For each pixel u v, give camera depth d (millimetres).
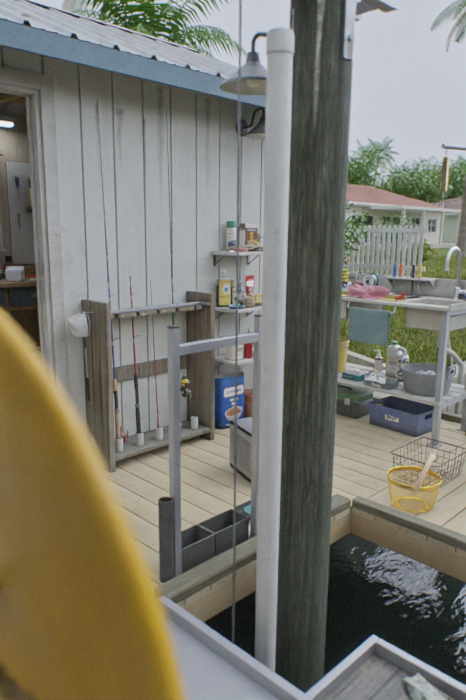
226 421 4042
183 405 3927
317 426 2089
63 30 2717
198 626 1951
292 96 1910
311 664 2298
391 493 2999
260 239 4214
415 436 3933
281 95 1646
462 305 3644
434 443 3764
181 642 1940
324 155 1895
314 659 2300
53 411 421
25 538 477
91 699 464
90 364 3280
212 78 3296
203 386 3797
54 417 420
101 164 3126
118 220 3349
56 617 474
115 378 3324
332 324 2032
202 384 3801
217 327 4041
